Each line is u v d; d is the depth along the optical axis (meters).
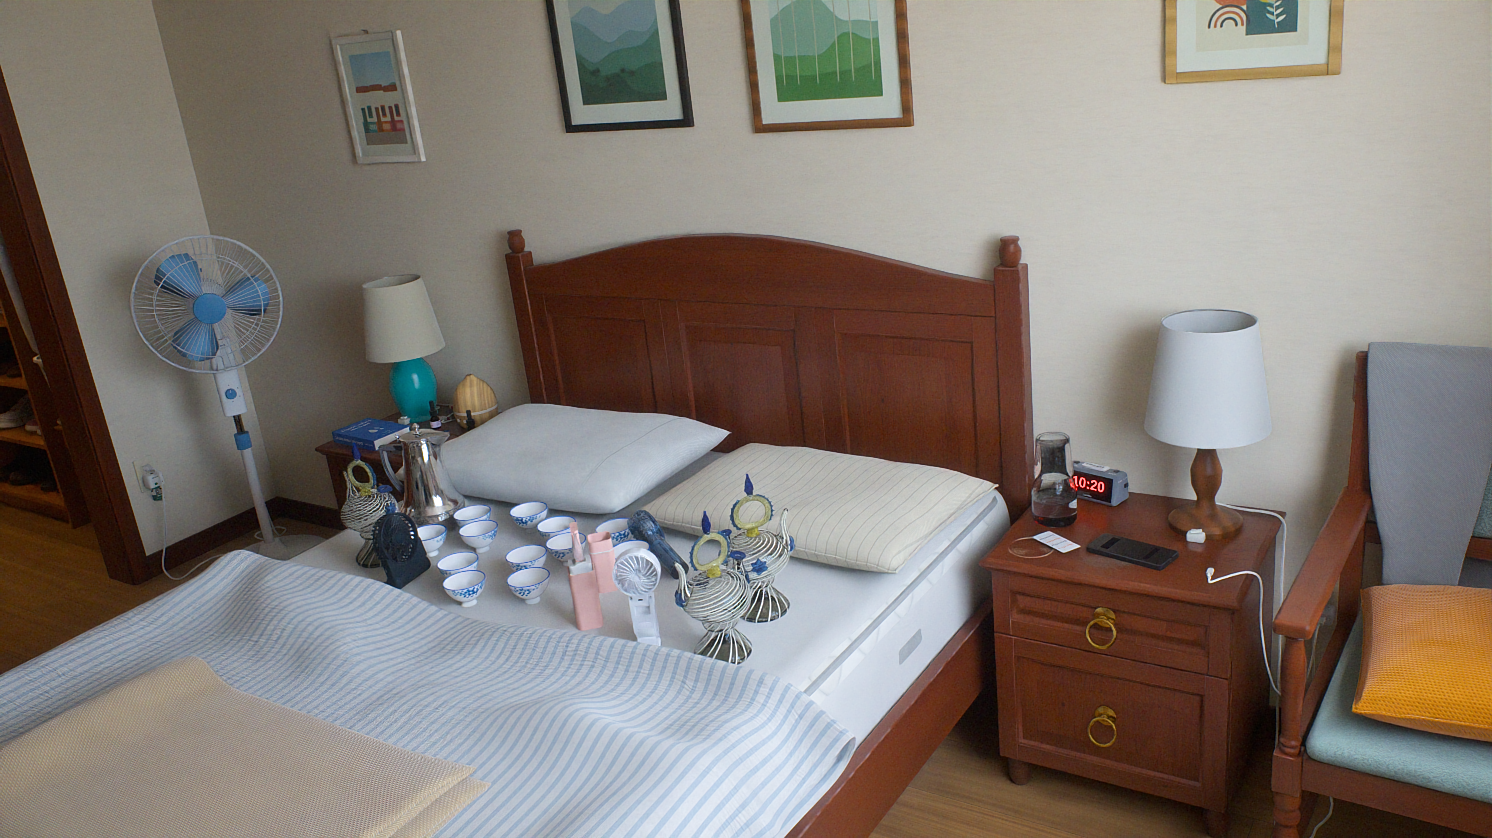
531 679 2.111
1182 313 2.319
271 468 4.427
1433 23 2.009
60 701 2.177
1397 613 1.962
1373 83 2.087
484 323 3.534
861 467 2.598
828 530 2.359
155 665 2.268
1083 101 2.371
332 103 3.579
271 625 2.296
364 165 3.592
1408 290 2.165
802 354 2.876
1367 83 2.092
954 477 2.536
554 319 3.301
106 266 3.855
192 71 3.899
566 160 3.153
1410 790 1.799
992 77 2.455
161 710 2.047
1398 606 1.980
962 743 2.704
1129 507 2.491
